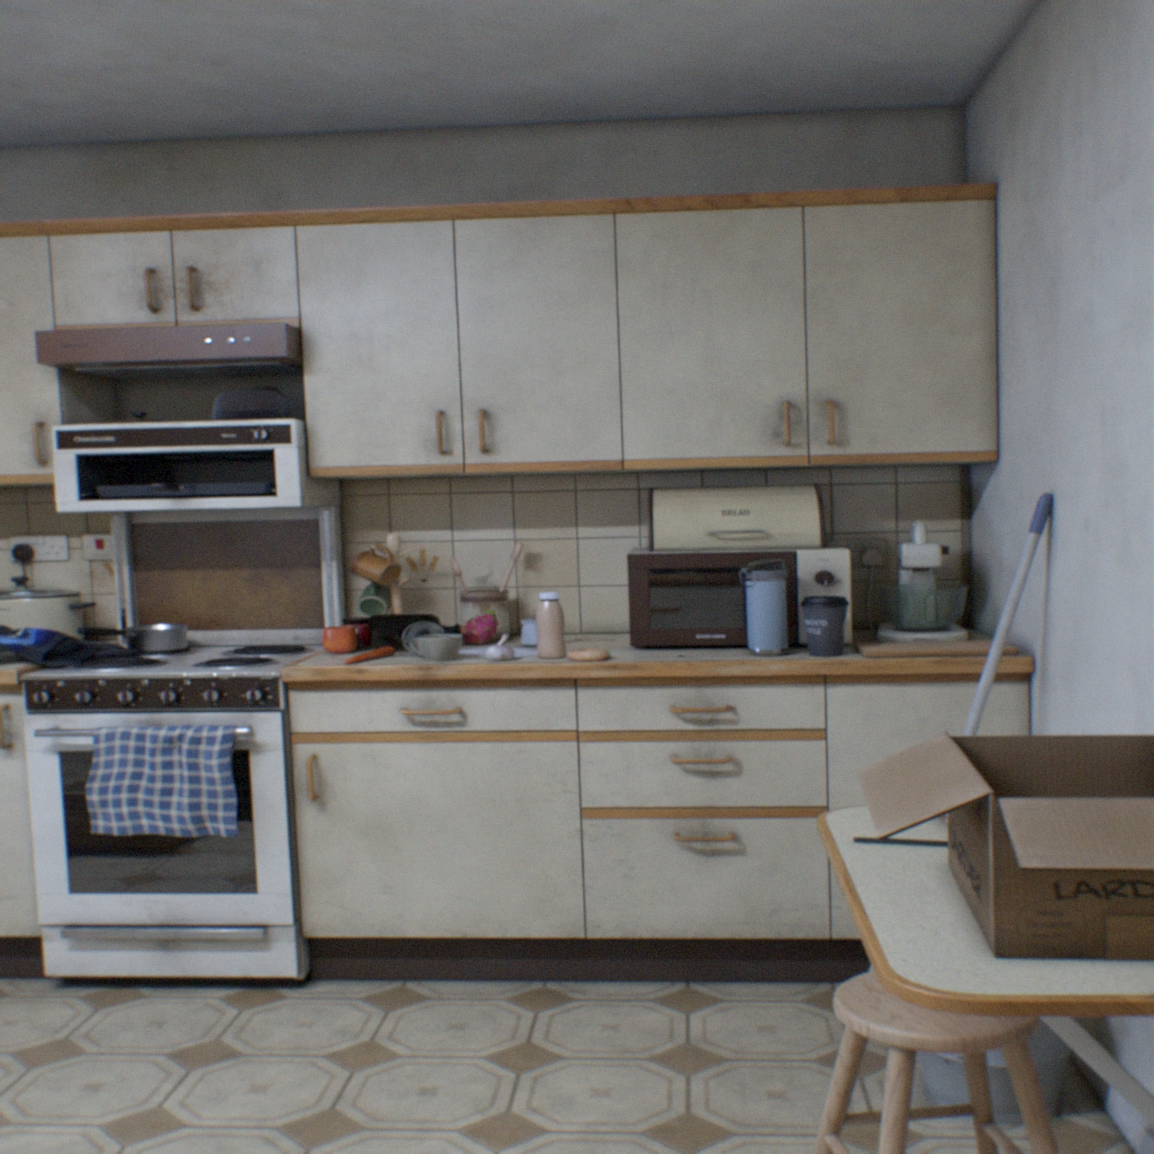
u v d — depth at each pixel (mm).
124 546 3396
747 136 3291
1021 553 2833
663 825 2873
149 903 2936
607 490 3389
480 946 2990
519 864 2905
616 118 3286
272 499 3067
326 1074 2526
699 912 2885
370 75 2915
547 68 2894
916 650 2785
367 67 2861
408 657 2985
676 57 2841
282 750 2882
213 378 3445
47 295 3131
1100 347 2258
